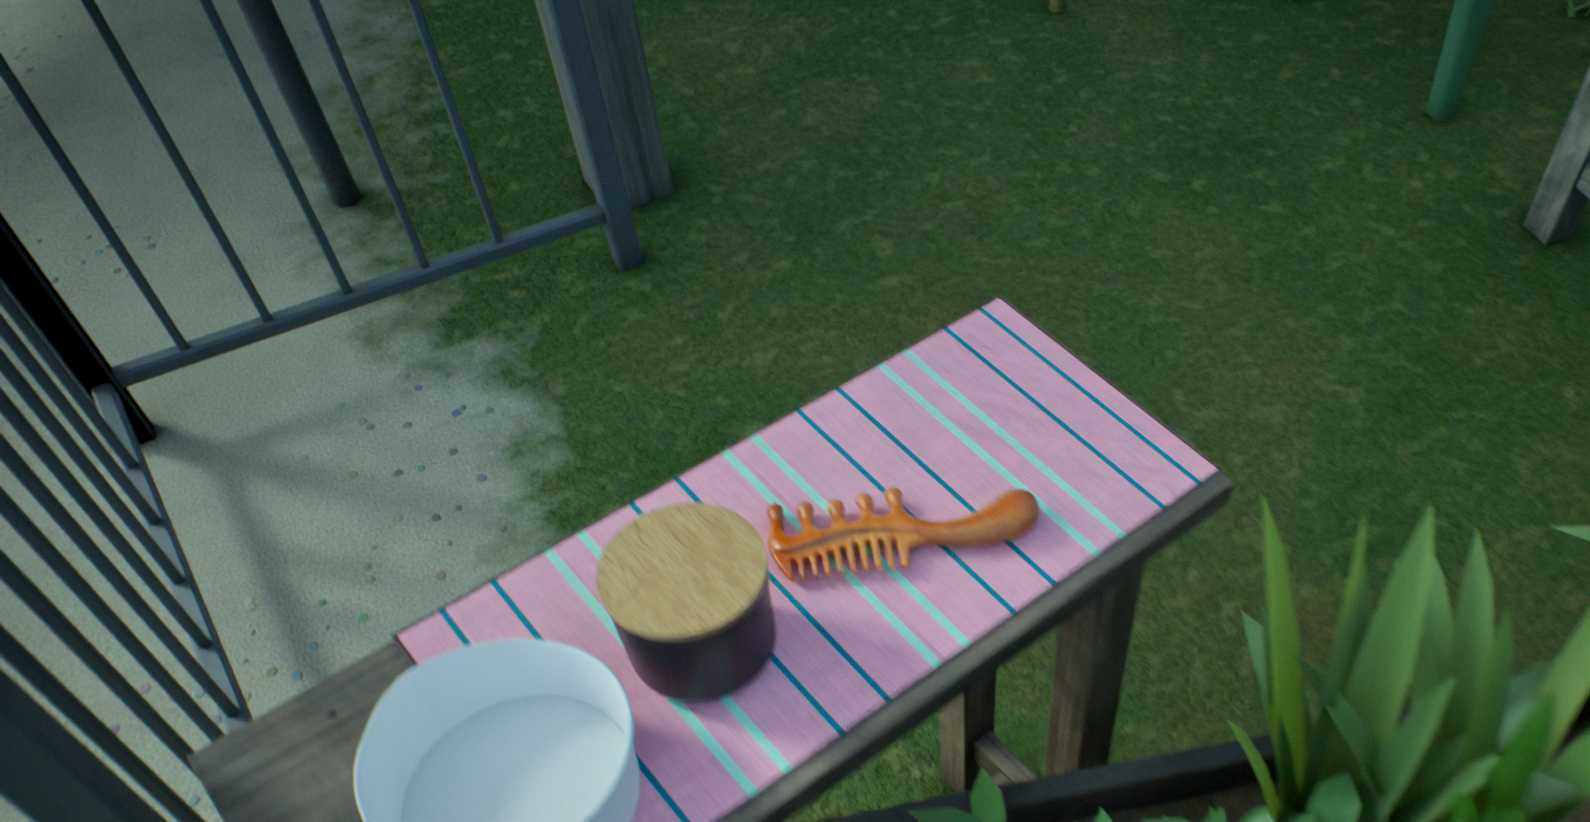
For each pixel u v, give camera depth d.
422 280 1.874
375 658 0.824
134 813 0.835
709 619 0.742
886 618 0.856
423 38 1.650
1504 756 0.752
